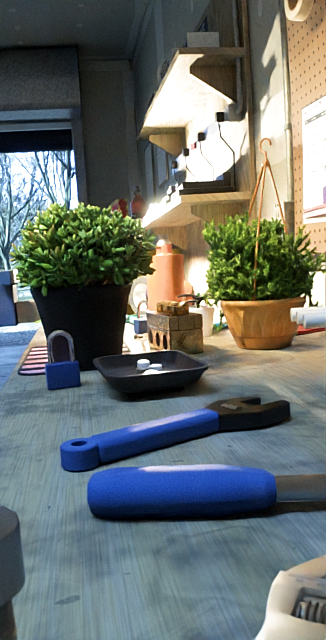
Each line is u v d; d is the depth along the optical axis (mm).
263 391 580
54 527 303
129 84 4161
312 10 1136
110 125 4186
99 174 4227
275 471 361
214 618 216
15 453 432
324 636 182
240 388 600
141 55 3674
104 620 219
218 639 203
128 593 237
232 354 821
